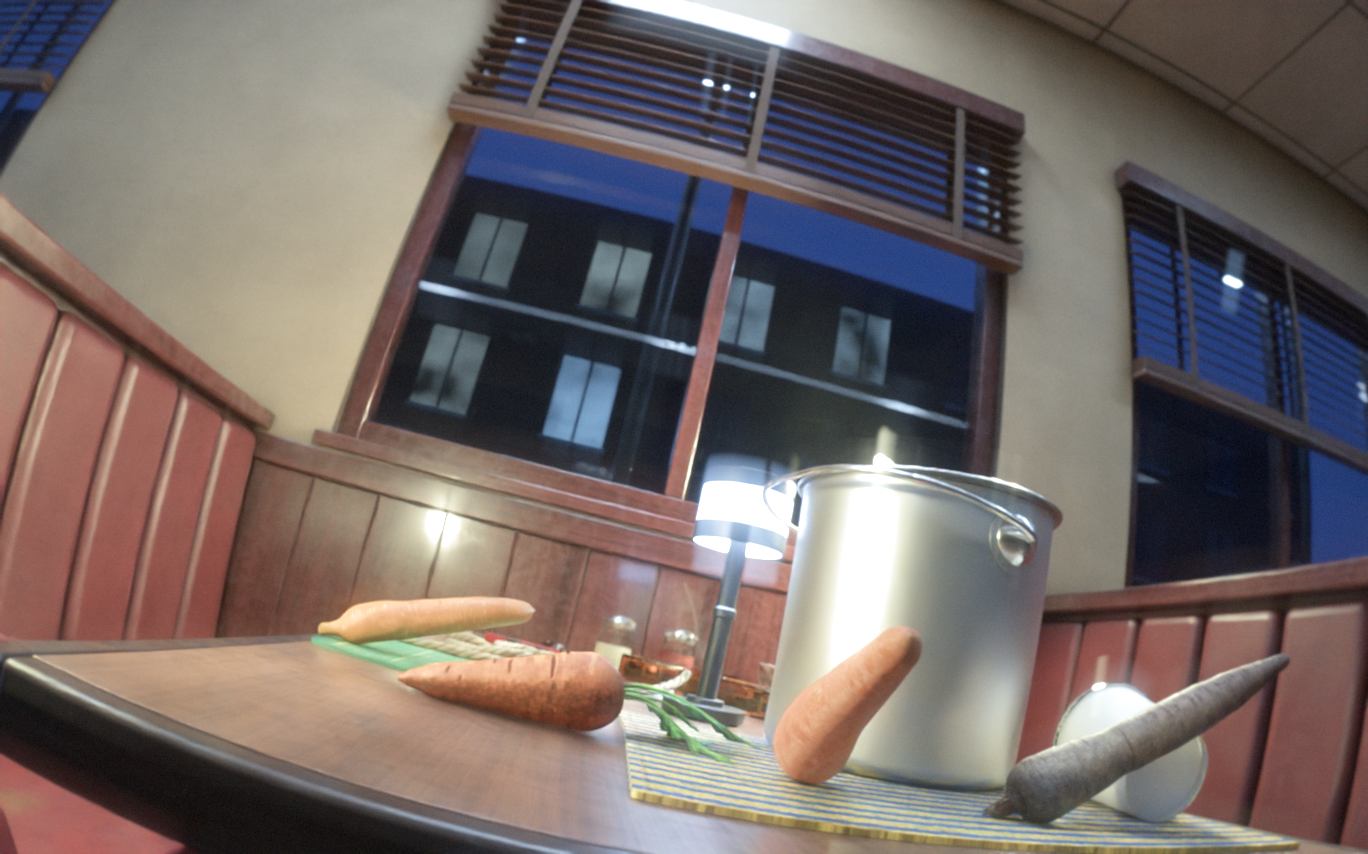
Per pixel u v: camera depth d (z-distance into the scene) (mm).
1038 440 1535
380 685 428
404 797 219
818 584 538
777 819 300
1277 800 673
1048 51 1895
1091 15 1842
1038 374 1579
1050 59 1886
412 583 1289
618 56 1623
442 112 1557
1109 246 1718
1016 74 1839
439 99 1565
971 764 450
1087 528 1498
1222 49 1739
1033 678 1345
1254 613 846
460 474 1344
